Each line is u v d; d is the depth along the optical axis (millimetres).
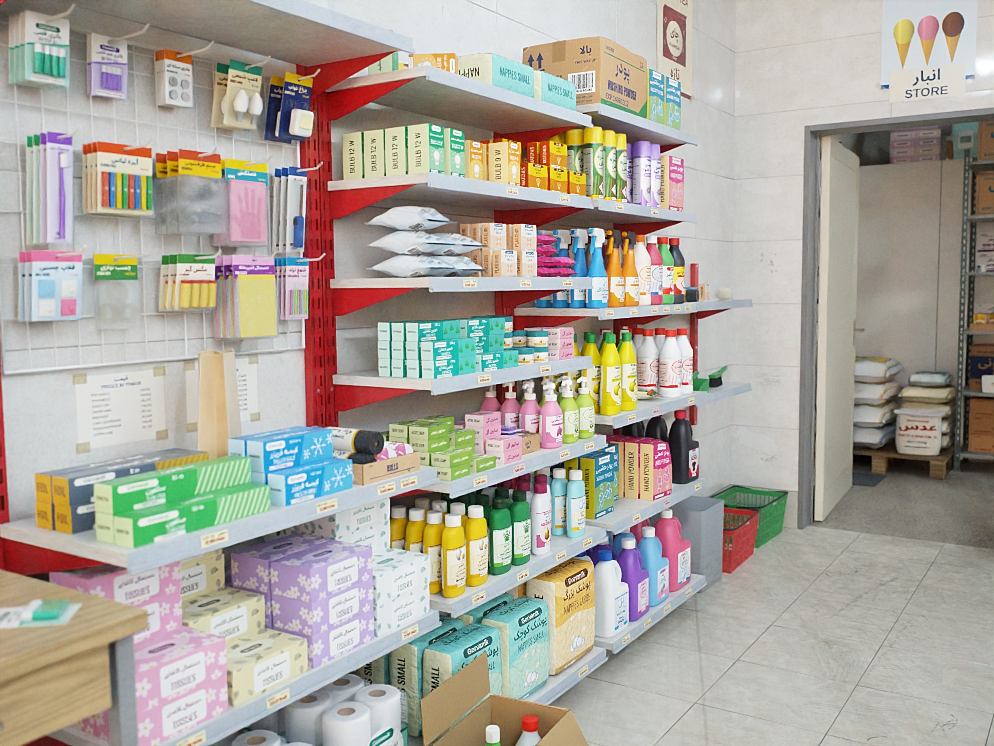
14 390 1788
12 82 1738
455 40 2930
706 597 4003
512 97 2563
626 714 2923
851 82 4768
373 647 2080
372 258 2640
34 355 1818
